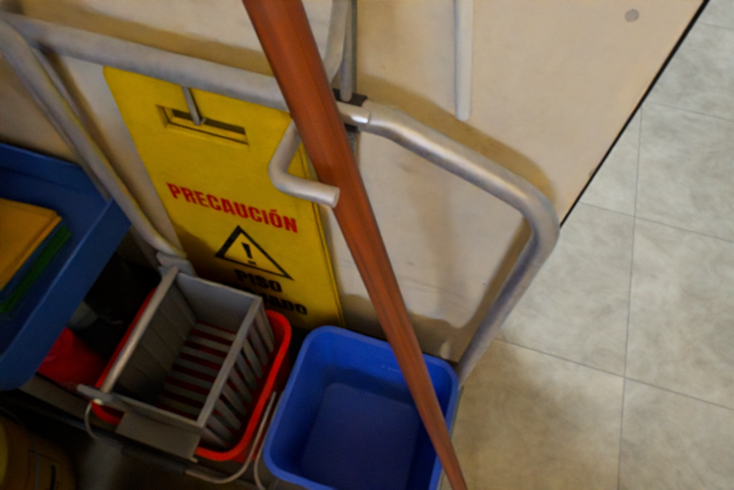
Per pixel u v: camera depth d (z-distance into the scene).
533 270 0.554
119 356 0.677
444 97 0.482
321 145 0.254
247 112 0.501
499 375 1.175
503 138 0.502
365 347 0.844
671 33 0.370
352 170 0.274
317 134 0.249
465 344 0.956
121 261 0.903
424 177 0.589
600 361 1.198
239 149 0.559
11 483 0.807
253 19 0.207
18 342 0.644
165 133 0.577
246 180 0.608
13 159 0.818
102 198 0.829
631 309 1.265
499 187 0.461
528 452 1.094
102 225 0.740
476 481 1.063
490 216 0.612
